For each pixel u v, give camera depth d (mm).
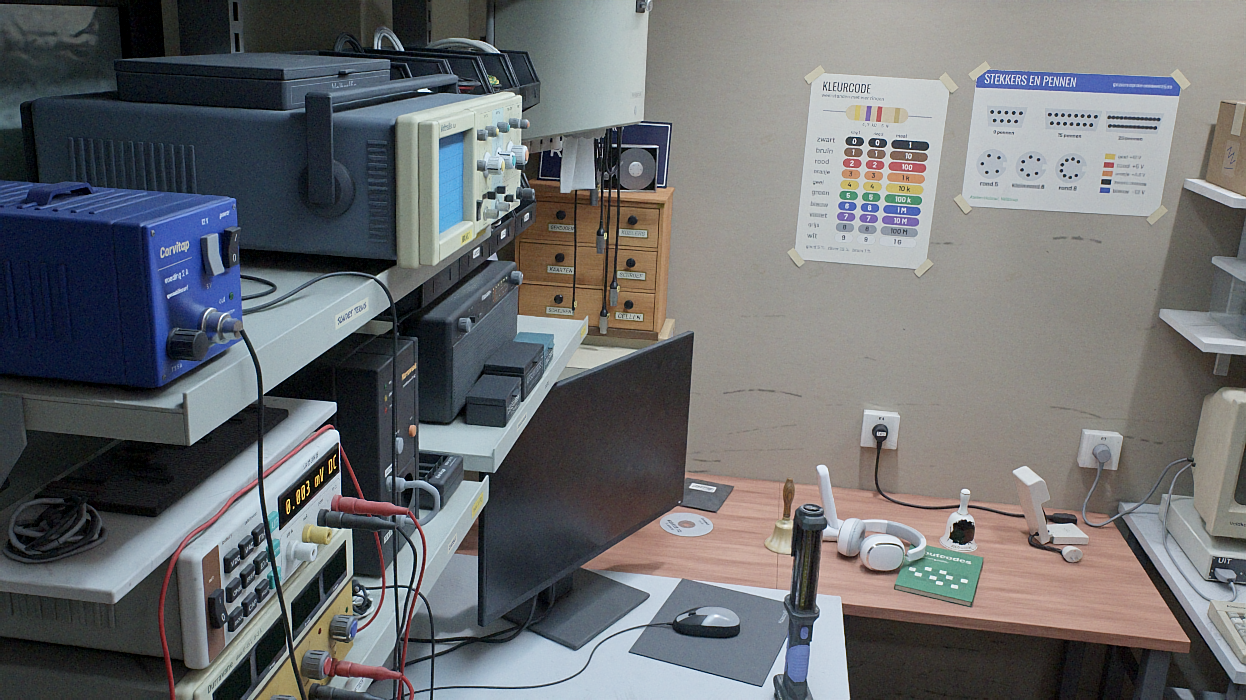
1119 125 2364
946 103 2403
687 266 2589
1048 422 2565
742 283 2581
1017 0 2326
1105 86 2346
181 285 635
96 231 599
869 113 2432
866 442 2606
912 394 2594
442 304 1451
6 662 697
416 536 1178
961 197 2453
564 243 2408
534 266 2432
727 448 2700
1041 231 2449
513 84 1684
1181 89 2327
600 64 1906
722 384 2657
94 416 621
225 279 686
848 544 2295
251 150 902
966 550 2376
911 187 2463
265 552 744
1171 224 2405
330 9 1752
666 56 2464
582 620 1983
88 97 942
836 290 2553
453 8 2386
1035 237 2455
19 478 759
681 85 2477
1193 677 2686
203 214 653
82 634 692
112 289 608
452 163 962
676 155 2521
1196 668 2679
